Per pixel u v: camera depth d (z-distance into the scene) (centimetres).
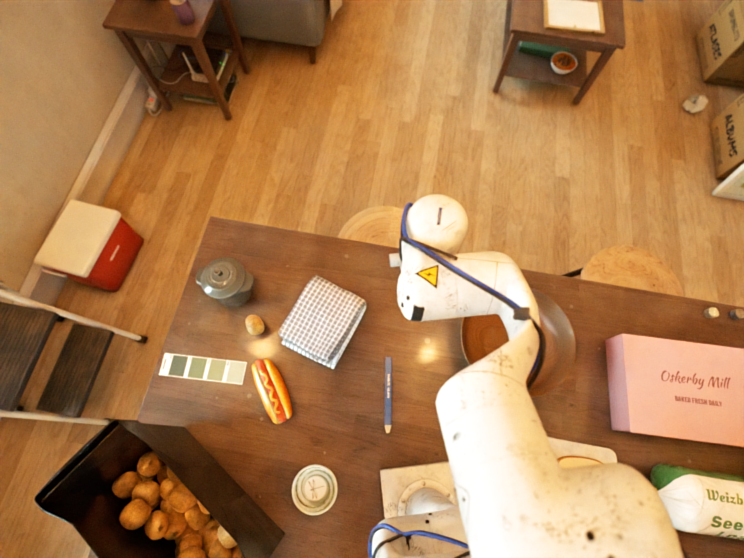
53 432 174.2
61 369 160.1
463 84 245.2
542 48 233.3
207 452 87.7
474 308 45.1
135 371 183.7
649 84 247.0
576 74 231.9
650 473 87.7
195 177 220.2
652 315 100.2
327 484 85.5
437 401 37.0
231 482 83.8
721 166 220.9
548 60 235.4
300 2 209.7
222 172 221.5
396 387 93.5
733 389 87.2
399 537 53.7
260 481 86.4
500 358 35.7
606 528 26.3
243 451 88.4
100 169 208.5
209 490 71.5
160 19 184.0
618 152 228.9
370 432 90.1
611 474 29.5
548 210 215.2
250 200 215.5
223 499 73.0
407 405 92.2
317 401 92.3
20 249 173.0
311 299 93.6
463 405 33.7
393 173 222.3
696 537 83.5
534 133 232.9
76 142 192.2
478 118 236.2
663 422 84.7
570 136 232.4
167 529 74.9
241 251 105.1
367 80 245.5
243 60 237.6
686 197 219.0
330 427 90.4
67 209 180.8
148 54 229.1
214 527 77.8
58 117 180.1
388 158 225.7
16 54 156.5
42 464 169.8
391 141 229.8
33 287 180.7
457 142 230.1
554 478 29.1
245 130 231.5
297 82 244.4
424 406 92.1
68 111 184.7
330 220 211.7
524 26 202.9
